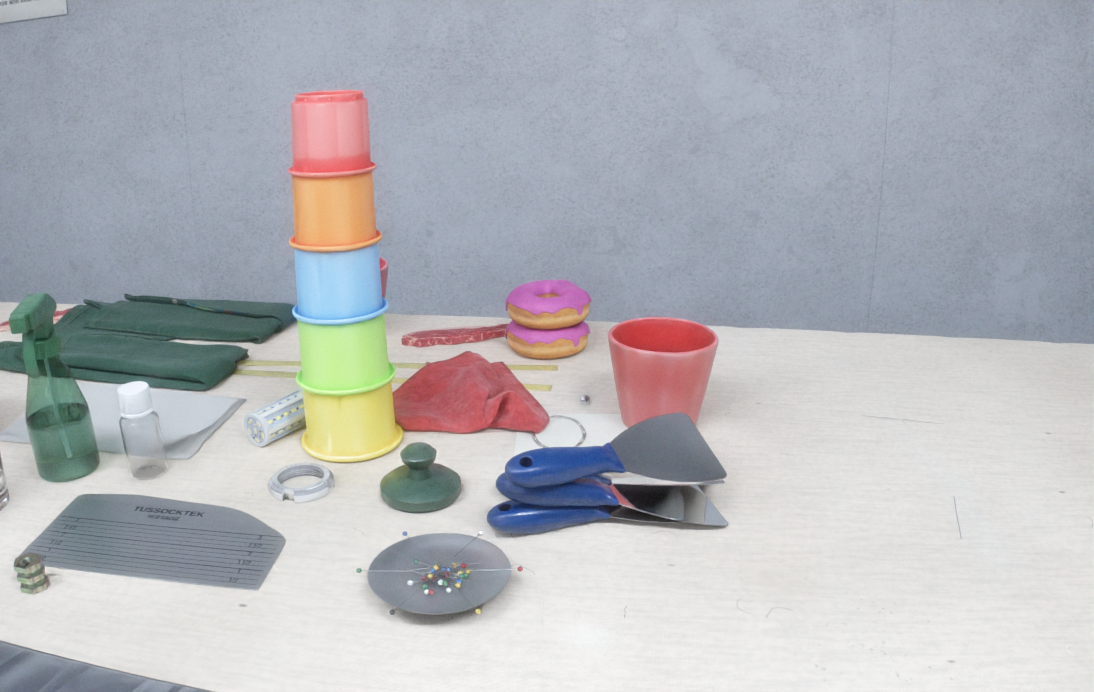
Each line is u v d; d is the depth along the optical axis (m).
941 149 1.424
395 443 0.899
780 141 1.462
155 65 1.559
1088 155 1.384
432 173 1.566
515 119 1.513
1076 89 1.348
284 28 1.505
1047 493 0.790
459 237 1.602
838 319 1.558
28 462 0.865
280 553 0.729
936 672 0.574
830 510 0.782
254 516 0.782
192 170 1.624
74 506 0.785
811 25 1.386
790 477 0.840
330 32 1.498
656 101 1.469
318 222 0.806
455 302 1.647
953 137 1.413
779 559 0.715
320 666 0.599
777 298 1.560
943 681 0.565
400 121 1.540
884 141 1.435
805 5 1.375
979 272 1.488
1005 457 0.860
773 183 1.490
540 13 1.442
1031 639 0.597
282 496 0.804
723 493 0.816
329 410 0.861
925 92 1.395
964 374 1.061
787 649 0.609
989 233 1.461
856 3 1.361
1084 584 0.653
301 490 0.803
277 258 1.665
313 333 0.841
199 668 0.591
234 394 1.028
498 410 0.956
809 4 1.374
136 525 0.759
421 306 1.659
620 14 1.425
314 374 0.856
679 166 1.503
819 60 1.404
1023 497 0.786
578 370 1.088
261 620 0.645
